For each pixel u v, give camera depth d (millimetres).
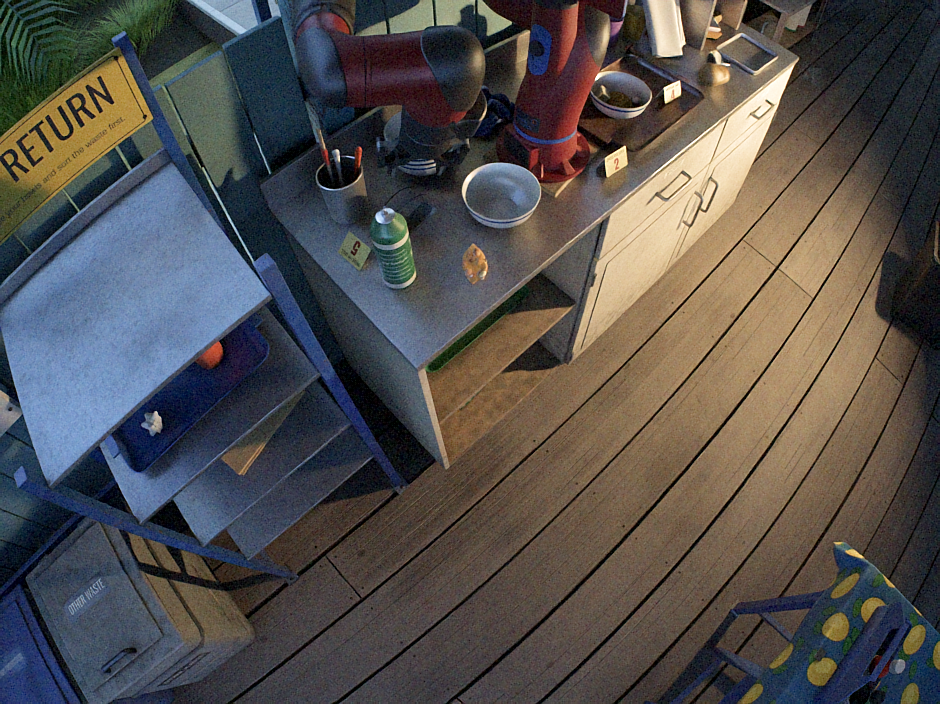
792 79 2817
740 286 2084
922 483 1651
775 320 2008
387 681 1423
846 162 2475
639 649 1462
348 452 1417
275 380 951
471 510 1693
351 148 1211
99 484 1323
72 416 637
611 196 1173
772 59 1458
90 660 897
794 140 2532
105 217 814
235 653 1411
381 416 1846
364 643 1482
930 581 1454
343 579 1581
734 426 1808
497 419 1754
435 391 1394
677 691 1384
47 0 2717
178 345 693
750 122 1562
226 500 1093
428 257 1097
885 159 2516
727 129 1419
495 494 1717
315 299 1601
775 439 1787
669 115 1307
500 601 1553
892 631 798
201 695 1352
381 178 1202
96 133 700
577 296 1491
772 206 2295
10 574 1157
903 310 1933
